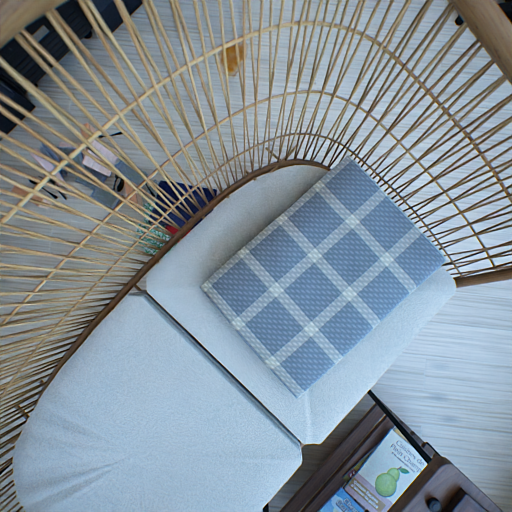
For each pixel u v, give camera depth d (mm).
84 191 922
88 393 442
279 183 466
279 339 402
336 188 416
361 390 445
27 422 443
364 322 399
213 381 443
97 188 900
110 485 441
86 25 900
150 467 444
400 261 409
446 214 911
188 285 453
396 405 869
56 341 464
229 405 440
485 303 890
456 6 252
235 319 406
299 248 407
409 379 875
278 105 941
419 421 865
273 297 404
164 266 459
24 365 434
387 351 449
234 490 437
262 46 956
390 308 405
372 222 413
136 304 455
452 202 407
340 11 964
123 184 919
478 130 931
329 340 401
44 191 923
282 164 548
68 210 292
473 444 860
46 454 435
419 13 270
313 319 401
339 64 950
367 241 408
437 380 874
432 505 447
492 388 872
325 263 408
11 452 864
